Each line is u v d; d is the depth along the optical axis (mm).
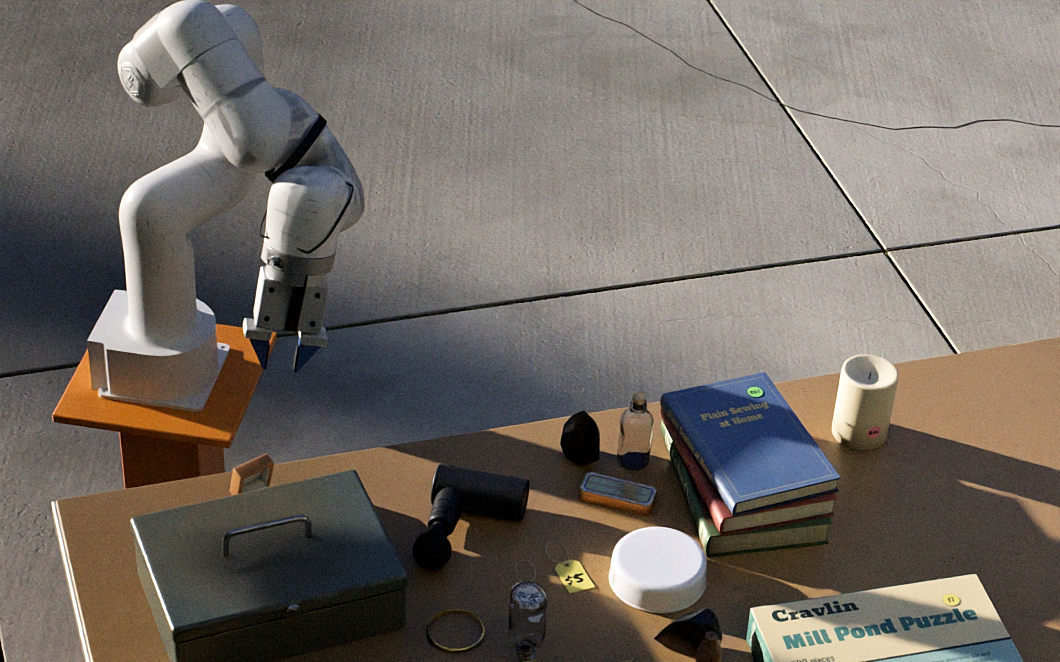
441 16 4747
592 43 4766
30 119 4183
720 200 4378
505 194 4264
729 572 2489
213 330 2570
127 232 2438
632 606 2416
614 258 4163
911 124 4733
